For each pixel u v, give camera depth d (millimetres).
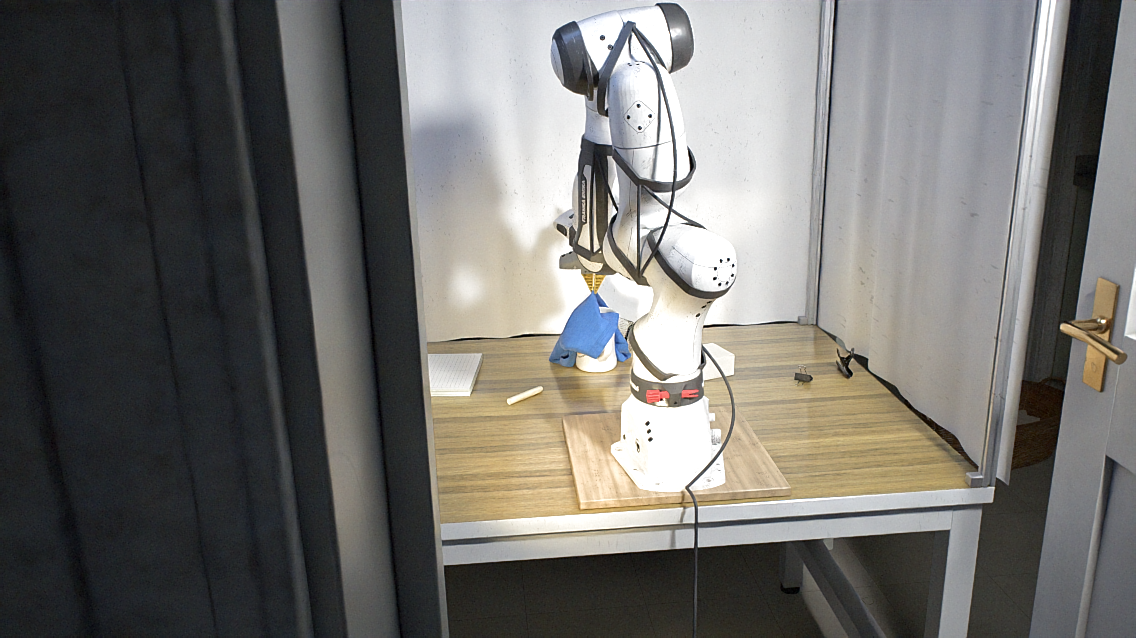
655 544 1463
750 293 2246
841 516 1477
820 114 2103
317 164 173
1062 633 1390
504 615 2381
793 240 2225
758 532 1473
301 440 165
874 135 1906
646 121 1354
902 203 1788
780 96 2123
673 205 1493
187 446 151
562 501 1464
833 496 1457
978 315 1530
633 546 1461
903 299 1816
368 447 223
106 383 149
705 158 2153
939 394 1686
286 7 151
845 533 1487
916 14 1689
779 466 1557
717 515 1446
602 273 1702
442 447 1661
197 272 142
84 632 158
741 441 1616
